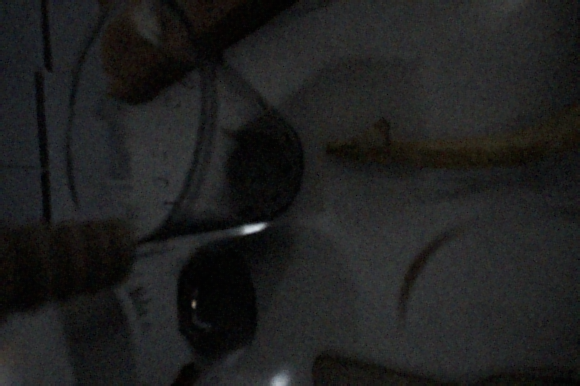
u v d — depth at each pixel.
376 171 0.126
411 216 0.118
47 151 1.369
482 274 0.105
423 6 0.120
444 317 0.110
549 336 0.096
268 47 0.161
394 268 0.120
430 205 0.115
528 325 0.099
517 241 0.101
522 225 0.100
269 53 0.160
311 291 0.139
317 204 0.140
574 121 0.087
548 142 0.090
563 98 0.097
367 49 0.131
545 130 0.090
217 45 0.171
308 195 0.143
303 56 0.149
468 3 0.112
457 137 0.111
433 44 0.118
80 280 0.056
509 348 0.101
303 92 0.147
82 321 0.073
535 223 0.099
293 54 0.152
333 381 0.124
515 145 0.093
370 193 0.127
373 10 0.131
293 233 0.146
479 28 0.110
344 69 0.137
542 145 0.090
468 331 0.106
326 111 0.140
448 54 0.115
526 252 0.100
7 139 1.205
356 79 0.133
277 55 0.157
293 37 0.152
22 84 1.308
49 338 0.072
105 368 0.072
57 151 1.373
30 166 1.257
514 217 0.102
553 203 0.097
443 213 0.112
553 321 0.096
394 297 0.120
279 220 0.151
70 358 0.067
